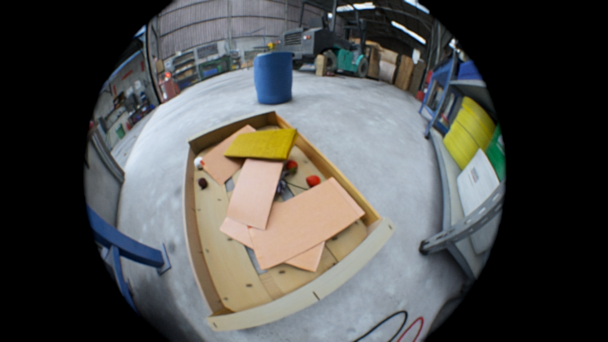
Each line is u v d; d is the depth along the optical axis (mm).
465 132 190
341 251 232
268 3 2137
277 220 256
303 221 247
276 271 207
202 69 3372
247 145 356
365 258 160
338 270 152
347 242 245
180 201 296
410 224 259
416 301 98
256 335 100
